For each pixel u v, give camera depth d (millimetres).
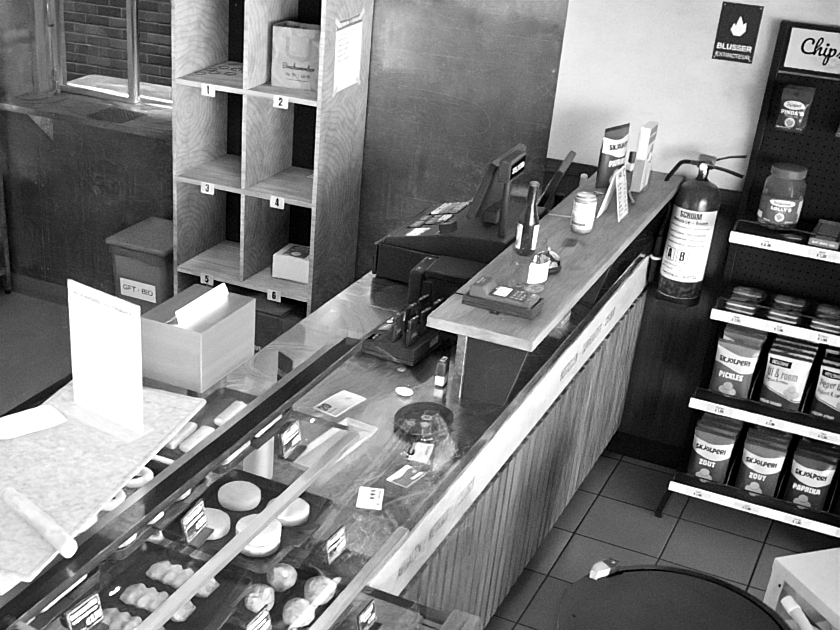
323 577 2438
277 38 4393
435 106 4497
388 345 3259
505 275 3283
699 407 4102
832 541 4231
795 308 3971
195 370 2005
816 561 2578
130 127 4943
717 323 4265
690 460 4250
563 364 3511
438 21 4351
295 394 2044
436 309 3066
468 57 4353
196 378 2012
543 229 3619
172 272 5042
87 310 1841
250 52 4371
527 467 3459
